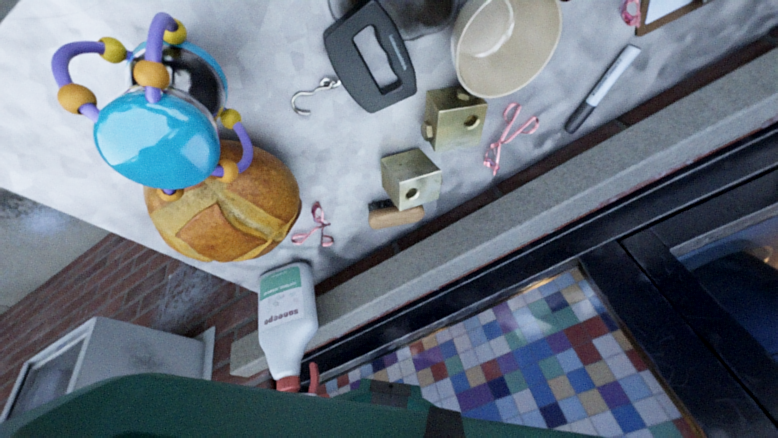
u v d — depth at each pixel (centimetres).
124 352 68.9
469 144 46.5
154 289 113.0
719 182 48.6
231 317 85.7
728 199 47.6
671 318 44.2
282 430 10.1
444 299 61.5
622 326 48.8
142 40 33.6
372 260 71.6
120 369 66.8
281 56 37.7
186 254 44.2
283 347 55.0
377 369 65.6
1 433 7.7
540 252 56.7
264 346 56.4
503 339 56.7
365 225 62.2
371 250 68.3
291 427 10.3
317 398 12.4
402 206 48.6
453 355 59.6
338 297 65.4
